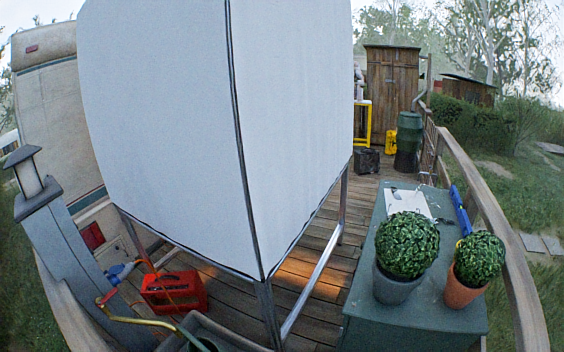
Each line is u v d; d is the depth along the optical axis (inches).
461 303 17.80
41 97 30.95
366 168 117.30
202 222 24.56
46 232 14.48
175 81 17.70
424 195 41.30
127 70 20.53
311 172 33.29
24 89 25.49
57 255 15.57
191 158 20.78
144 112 21.85
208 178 21.02
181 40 15.70
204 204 22.91
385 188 44.86
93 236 48.53
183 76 17.17
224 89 15.85
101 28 20.49
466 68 446.92
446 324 17.43
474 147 207.67
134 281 56.71
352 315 21.10
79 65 27.75
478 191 29.17
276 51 19.61
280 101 21.97
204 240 26.22
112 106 25.53
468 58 429.05
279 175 24.19
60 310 12.13
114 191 37.22
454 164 170.37
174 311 47.46
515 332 9.83
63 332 10.19
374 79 139.23
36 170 14.75
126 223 43.92
